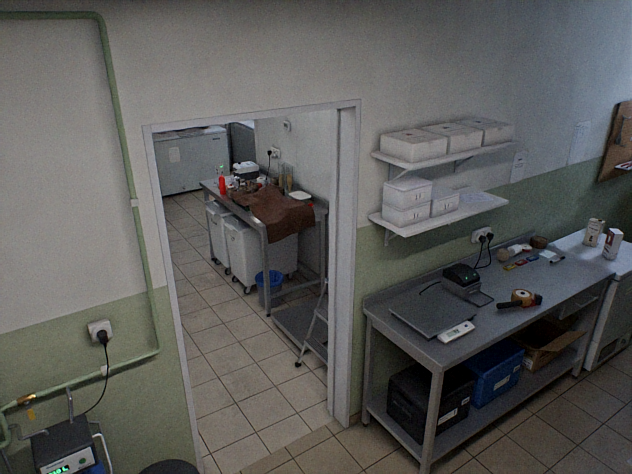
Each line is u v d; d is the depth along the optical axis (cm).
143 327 194.2
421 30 219.7
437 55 230.9
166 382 210.6
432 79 234.8
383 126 227.9
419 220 234.2
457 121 250.5
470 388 273.0
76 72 148.4
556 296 276.8
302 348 351.7
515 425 304.5
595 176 369.0
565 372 348.8
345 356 278.6
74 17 137.6
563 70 294.3
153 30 156.4
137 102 161.7
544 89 290.3
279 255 443.8
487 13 239.6
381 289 271.6
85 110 153.7
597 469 275.4
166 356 205.6
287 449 287.9
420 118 239.9
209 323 403.2
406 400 268.3
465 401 274.2
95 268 174.2
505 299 273.9
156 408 212.7
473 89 254.3
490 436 296.6
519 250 320.0
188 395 220.4
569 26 281.5
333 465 277.8
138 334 194.0
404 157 214.9
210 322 404.5
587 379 342.2
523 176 311.8
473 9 233.3
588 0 282.8
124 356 194.1
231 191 419.3
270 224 374.4
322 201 404.8
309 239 447.5
